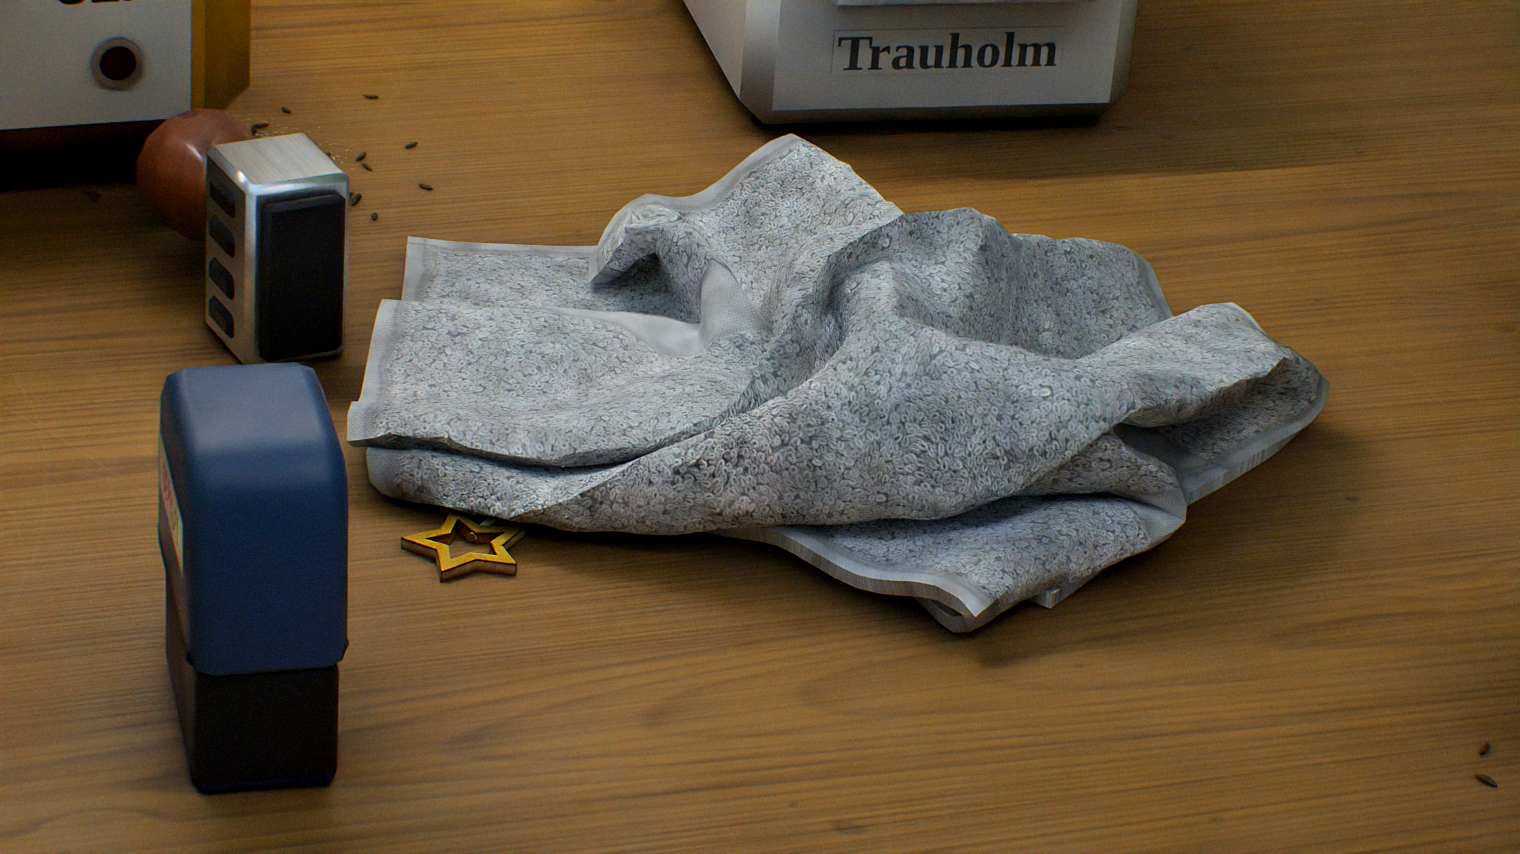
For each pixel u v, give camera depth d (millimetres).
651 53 1162
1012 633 865
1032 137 1126
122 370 947
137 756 792
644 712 823
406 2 1184
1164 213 1084
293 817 776
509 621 853
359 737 805
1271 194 1102
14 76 1002
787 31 1088
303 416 768
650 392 902
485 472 887
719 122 1118
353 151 1079
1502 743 839
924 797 801
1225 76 1182
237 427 762
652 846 777
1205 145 1131
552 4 1192
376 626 846
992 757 818
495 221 1044
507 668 835
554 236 1038
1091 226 1072
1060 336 966
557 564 878
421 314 941
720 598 869
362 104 1110
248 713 773
